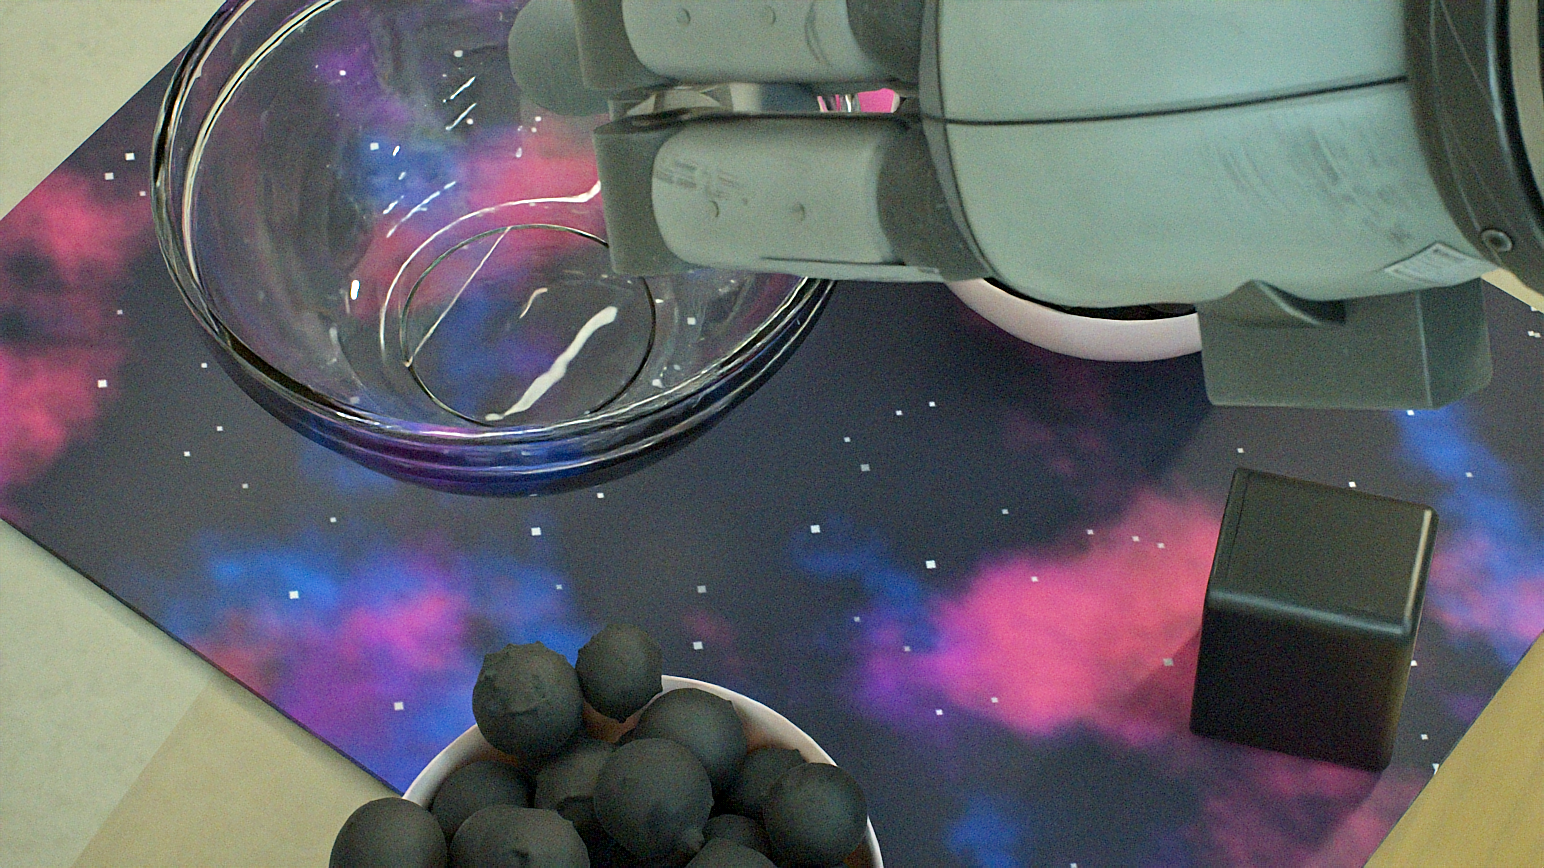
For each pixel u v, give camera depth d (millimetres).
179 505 856
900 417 864
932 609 838
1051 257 455
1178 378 868
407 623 839
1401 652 773
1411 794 811
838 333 877
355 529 852
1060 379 869
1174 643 832
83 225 898
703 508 853
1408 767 815
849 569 844
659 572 844
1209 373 487
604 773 747
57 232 897
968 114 451
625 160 503
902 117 477
